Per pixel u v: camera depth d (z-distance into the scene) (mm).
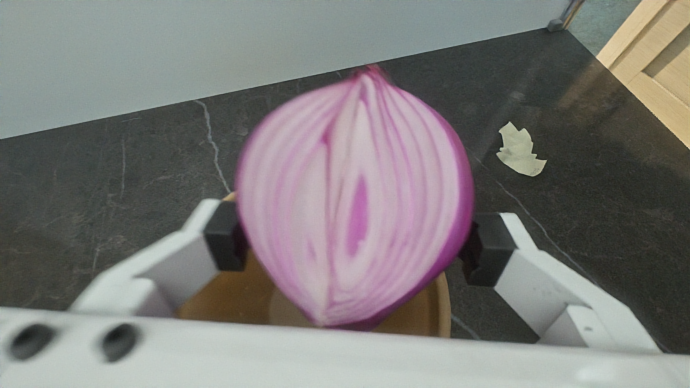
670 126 1399
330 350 50
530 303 79
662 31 1319
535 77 575
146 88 549
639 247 409
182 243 81
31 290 423
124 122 573
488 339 364
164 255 77
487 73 587
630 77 1491
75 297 415
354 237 85
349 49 579
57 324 54
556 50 609
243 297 367
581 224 429
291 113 81
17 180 519
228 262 93
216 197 482
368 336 53
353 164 89
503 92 560
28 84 493
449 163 69
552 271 73
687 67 1288
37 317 55
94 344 51
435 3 539
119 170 518
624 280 389
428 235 71
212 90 586
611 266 399
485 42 632
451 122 532
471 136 515
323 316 91
